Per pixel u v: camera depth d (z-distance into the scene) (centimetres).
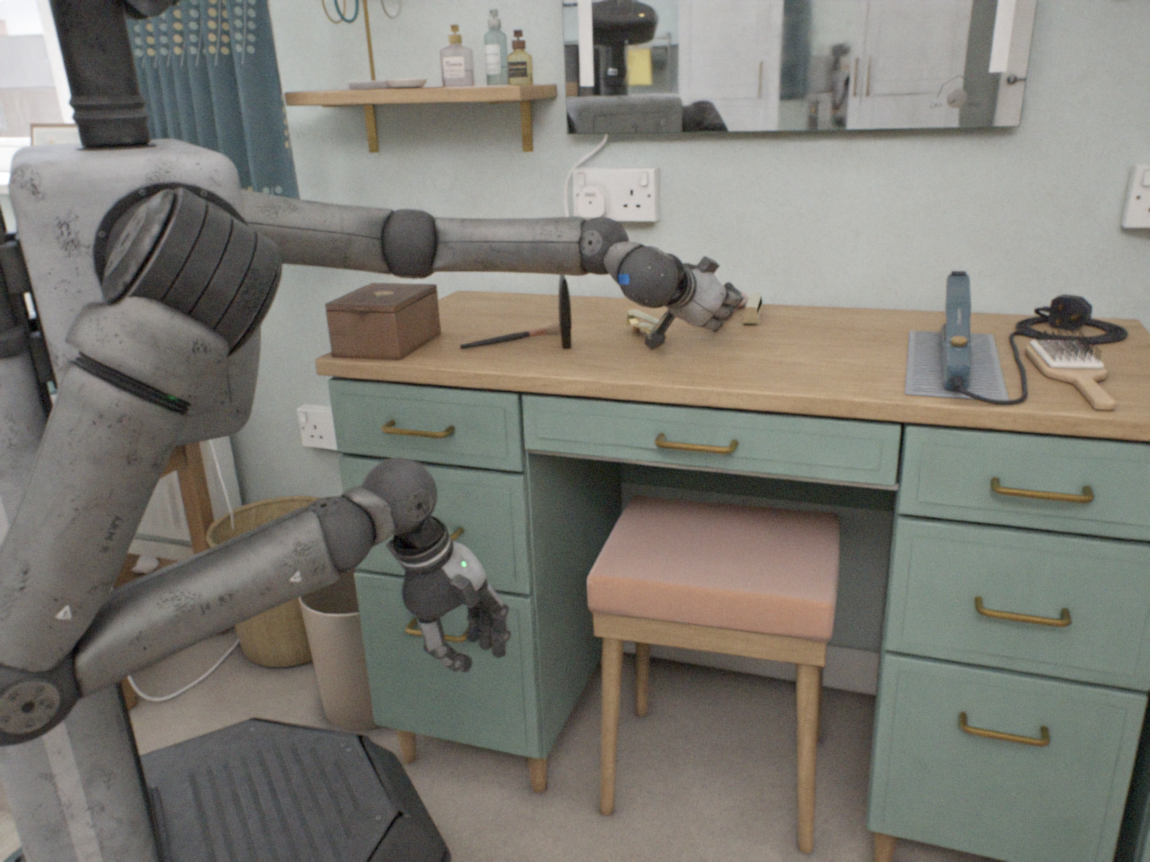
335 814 120.2
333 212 122.7
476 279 177.0
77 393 69.5
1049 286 145.5
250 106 157.6
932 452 111.8
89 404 69.4
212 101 157.0
